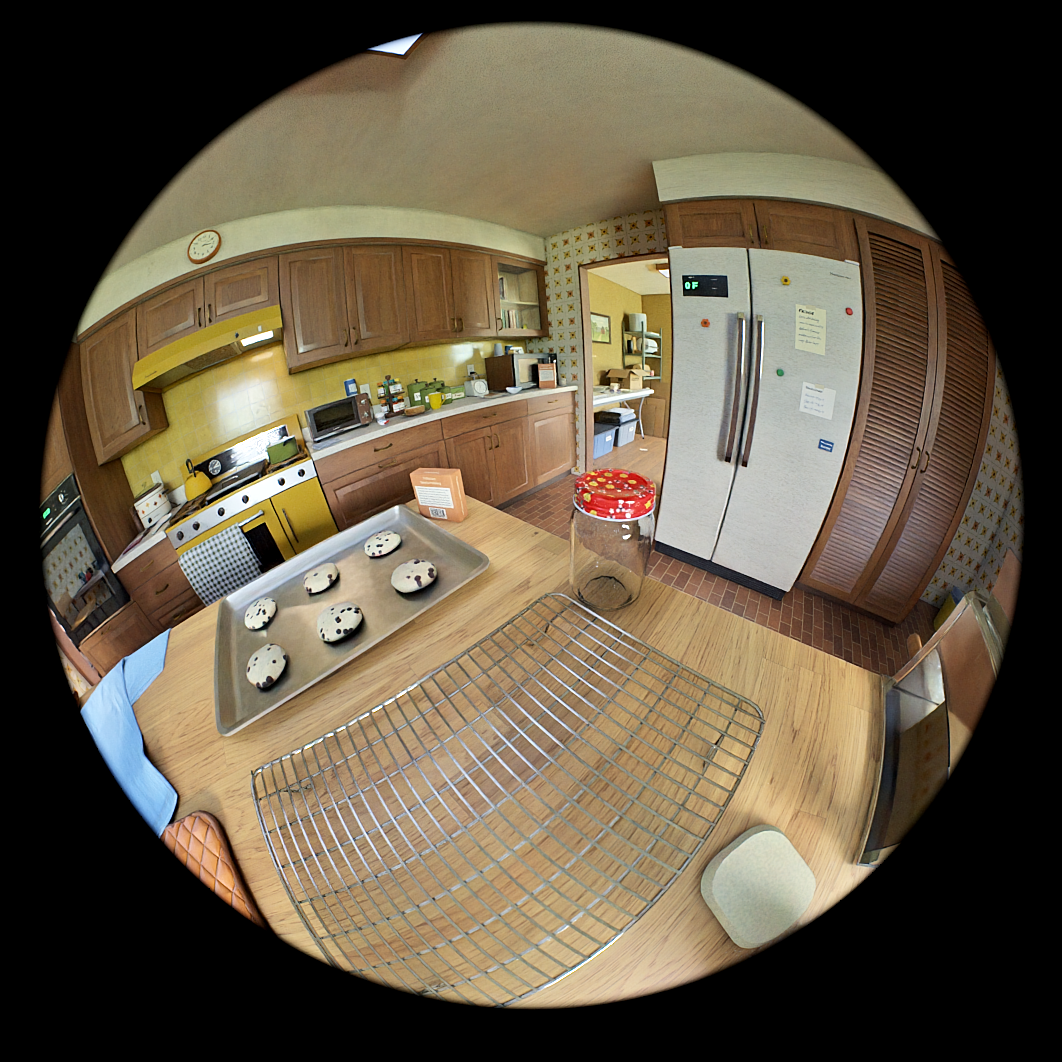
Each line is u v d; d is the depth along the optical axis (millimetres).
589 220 1507
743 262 689
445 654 243
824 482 845
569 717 185
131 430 423
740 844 64
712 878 51
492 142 586
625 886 67
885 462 651
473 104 307
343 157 410
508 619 279
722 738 134
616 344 3798
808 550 991
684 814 103
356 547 406
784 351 772
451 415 1707
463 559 357
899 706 73
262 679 178
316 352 1172
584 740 154
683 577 1526
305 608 287
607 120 407
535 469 2446
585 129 490
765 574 1211
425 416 1549
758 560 1222
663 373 4393
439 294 1559
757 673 182
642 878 69
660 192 778
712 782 108
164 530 594
